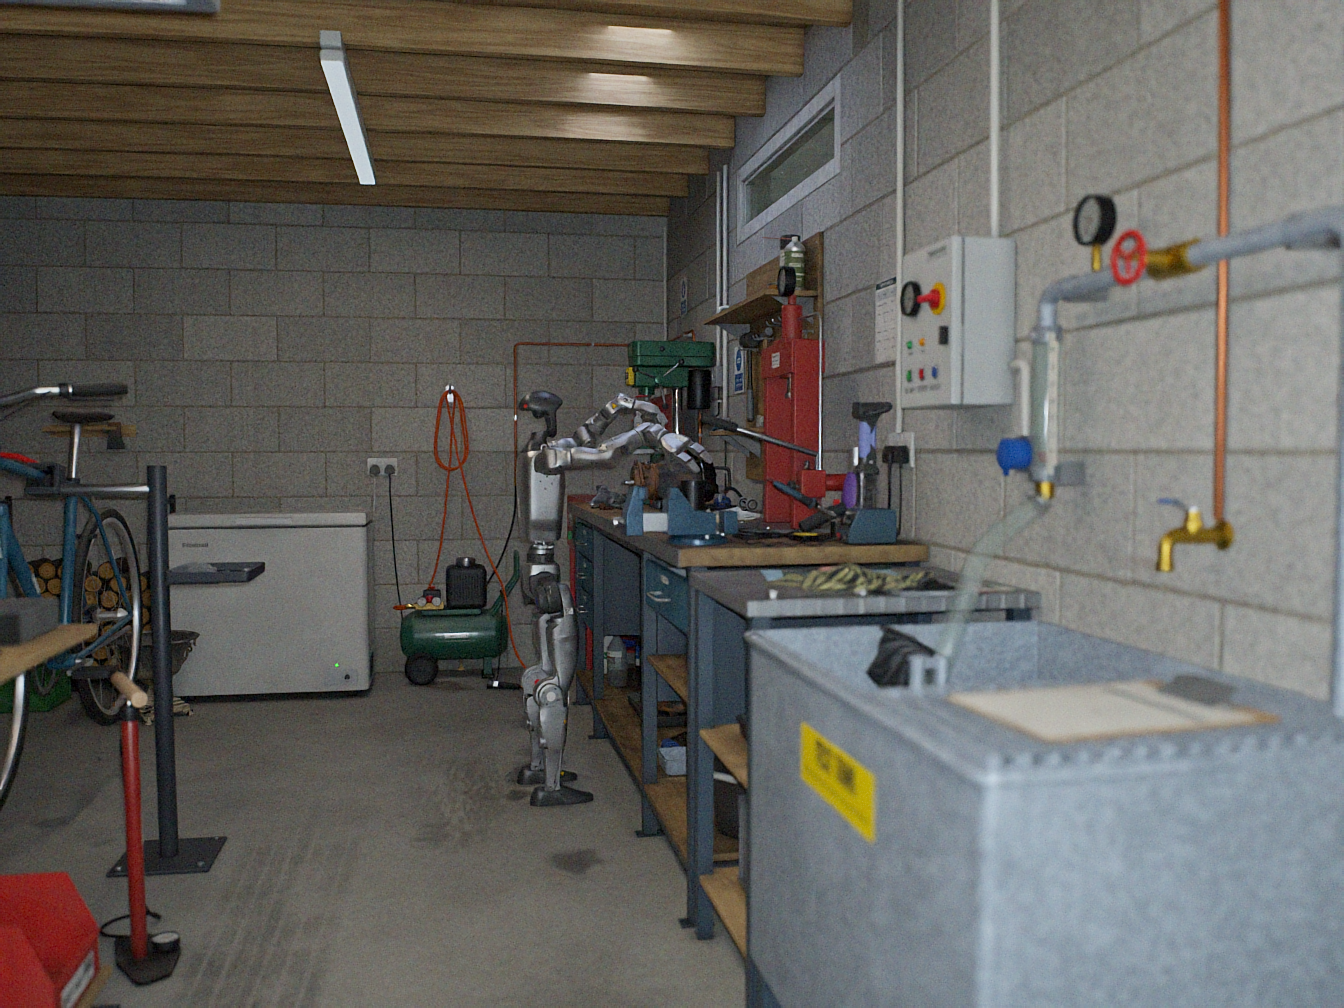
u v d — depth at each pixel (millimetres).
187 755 4018
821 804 1617
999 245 2201
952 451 2523
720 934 2536
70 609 3022
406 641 5309
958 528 2491
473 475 5617
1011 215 2234
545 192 5542
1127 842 1149
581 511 4366
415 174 4990
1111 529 1906
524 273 5615
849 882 1503
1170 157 1729
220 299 5333
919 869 1275
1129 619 1857
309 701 4913
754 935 1985
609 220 5686
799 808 1720
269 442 5414
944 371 2230
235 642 4849
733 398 4454
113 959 2376
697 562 2524
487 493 5635
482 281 5575
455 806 3461
